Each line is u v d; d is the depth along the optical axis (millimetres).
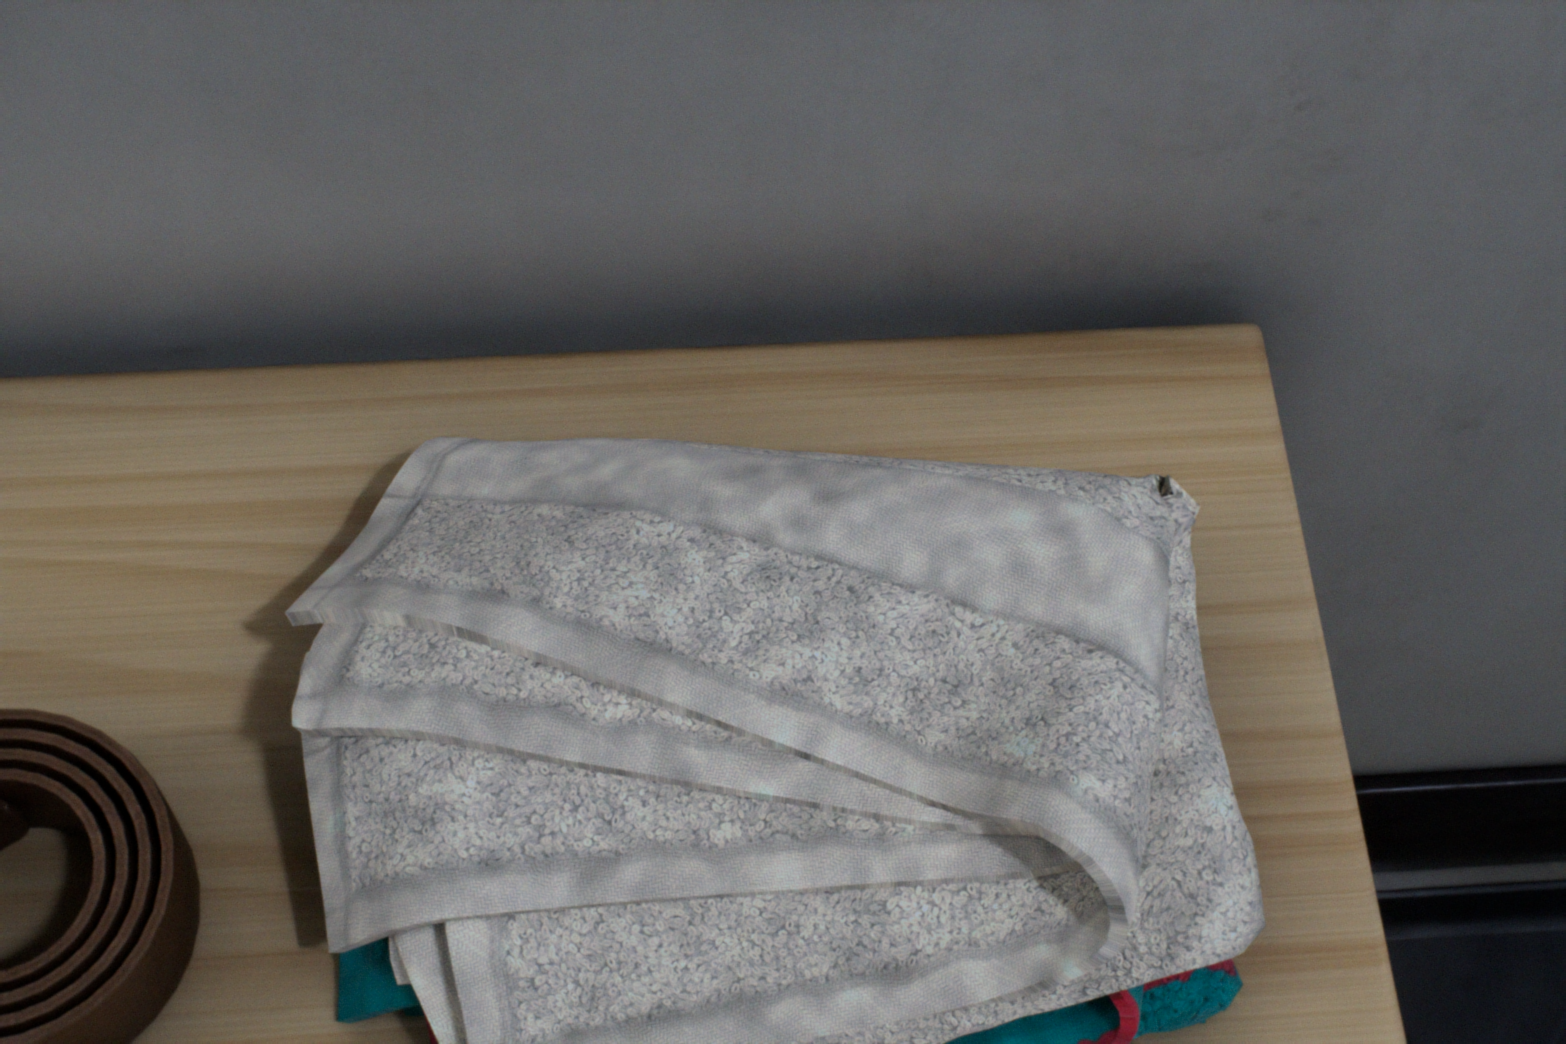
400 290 577
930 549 485
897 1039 471
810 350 587
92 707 533
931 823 466
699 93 517
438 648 484
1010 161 547
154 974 483
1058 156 547
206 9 481
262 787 525
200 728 532
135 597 548
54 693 535
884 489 496
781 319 601
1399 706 866
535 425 574
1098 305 606
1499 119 546
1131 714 459
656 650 478
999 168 550
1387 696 857
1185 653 491
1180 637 494
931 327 610
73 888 512
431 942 474
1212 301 608
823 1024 466
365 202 544
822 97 521
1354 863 524
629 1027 469
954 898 467
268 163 528
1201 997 491
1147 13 503
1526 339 637
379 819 476
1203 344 591
